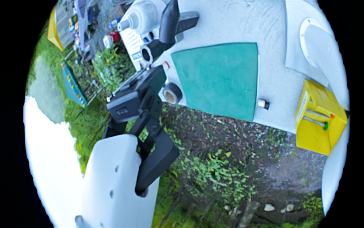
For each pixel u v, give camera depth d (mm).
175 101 579
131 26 238
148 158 75
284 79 216
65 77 2560
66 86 2944
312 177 748
